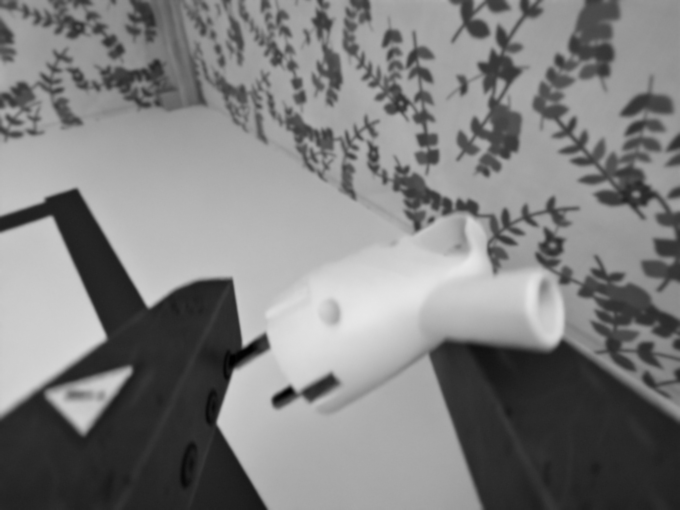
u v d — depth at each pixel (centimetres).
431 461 20.6
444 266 8.3
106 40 49.2
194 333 8.4
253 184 41.8
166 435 6.4
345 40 30.9
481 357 7.6
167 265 31.6
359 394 8.9
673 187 18.8
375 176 35.6
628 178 20.1
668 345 22.3
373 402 23.1
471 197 28.4
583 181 21.9
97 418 6.3
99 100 52.3
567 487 5.2
